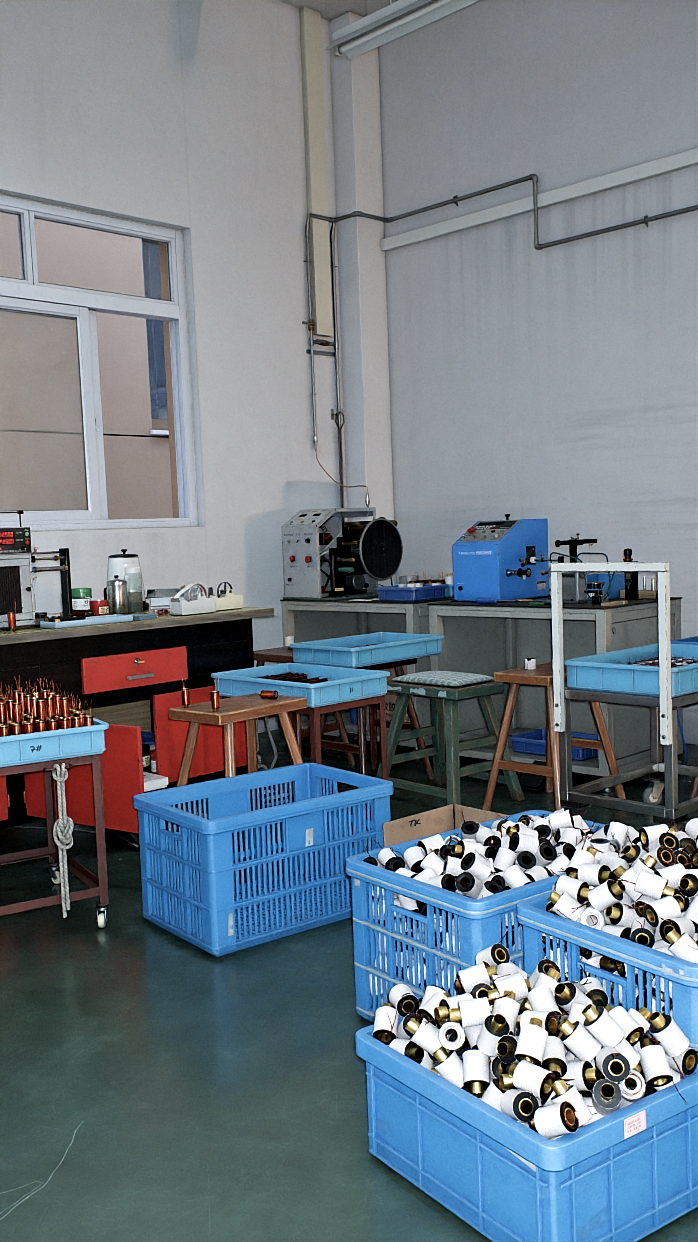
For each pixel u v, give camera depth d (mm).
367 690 3879
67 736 3016
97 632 3801
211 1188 1859
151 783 3905
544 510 5775
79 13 5155
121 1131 2047
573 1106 1590
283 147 6031
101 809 3092
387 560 5694
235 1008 2549
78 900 3356
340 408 6342
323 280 6211
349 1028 2425
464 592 5002
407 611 5121
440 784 4667
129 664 3933
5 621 3769
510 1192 1646
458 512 6168
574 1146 1569
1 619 3708
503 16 5702
